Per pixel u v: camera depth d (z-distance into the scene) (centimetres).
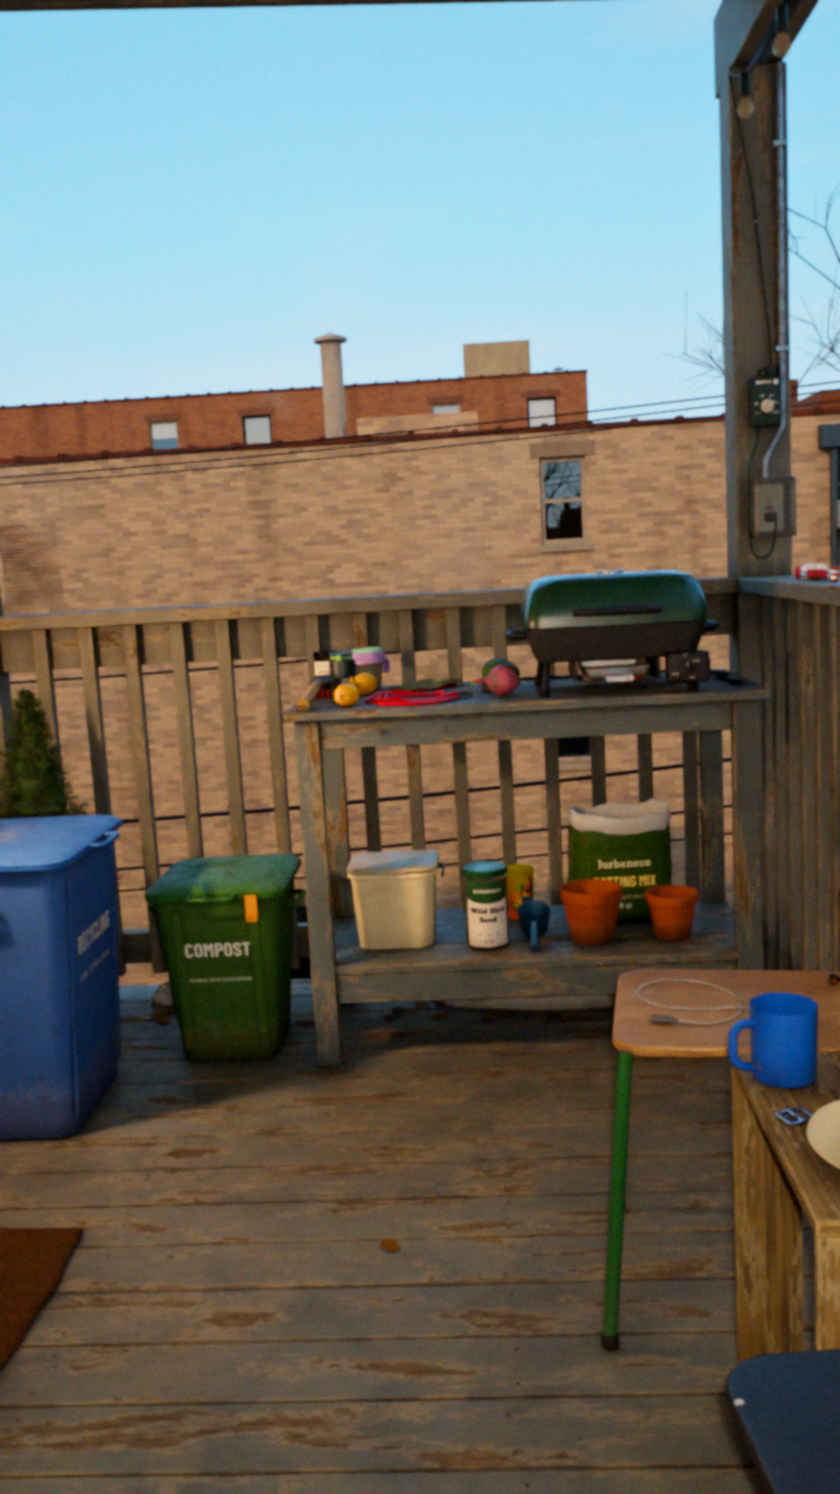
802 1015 150.8
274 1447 167.7
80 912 264.6
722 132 313.7
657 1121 256.4
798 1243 166.8
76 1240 221.0
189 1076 292.2
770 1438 99.9
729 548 329.6
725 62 311.1
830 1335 124.5
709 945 290.7
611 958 286.6
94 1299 204.4
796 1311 168.3
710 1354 181.9
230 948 292.9
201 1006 296.8
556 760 333.3
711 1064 282.9
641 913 310.7
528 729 279.9
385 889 297.7
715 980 204.9
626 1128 180.7
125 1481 162.9
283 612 327.7
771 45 296.9
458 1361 183.5
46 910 252.5
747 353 312.5
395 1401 175.6
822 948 268.6
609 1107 264.0
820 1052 163.0
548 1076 281.3
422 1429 169.6
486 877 293.3
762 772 316.9
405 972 289.4
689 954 285.6
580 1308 194.7
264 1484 161.0
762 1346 169.3
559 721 279.3
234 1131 262.5
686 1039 181.2
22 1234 223.6
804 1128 142.3
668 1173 234.8
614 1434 166.6
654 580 277.1
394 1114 266.4
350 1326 193.3
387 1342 188.9
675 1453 162.5
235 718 336.0
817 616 258.3
